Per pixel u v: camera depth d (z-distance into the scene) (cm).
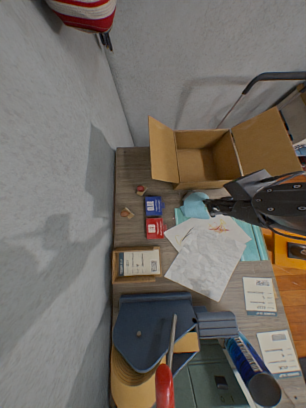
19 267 12.7
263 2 35.2
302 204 9.5
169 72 52.4
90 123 30.2
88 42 31.9
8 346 11.4
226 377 23.4
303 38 43.2
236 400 20.6
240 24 39.3
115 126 52.5
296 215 9.4
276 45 44.8
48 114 17.7
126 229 38.2
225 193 41.5
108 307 34.0
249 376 20.9
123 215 32.3
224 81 57.1
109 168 41.8
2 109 12.1
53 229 17.3
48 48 18.4
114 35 40.7
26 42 15.0
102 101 39.2
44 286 15.4
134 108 70.4
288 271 112.2
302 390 28.8
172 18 37.5
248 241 37.2
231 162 34.6
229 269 35.3
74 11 16.9
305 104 56.4
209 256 35.9
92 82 32.8
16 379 11.9
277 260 38.5
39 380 14.0
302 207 9.3
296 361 30.0
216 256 35.9
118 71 51.3
